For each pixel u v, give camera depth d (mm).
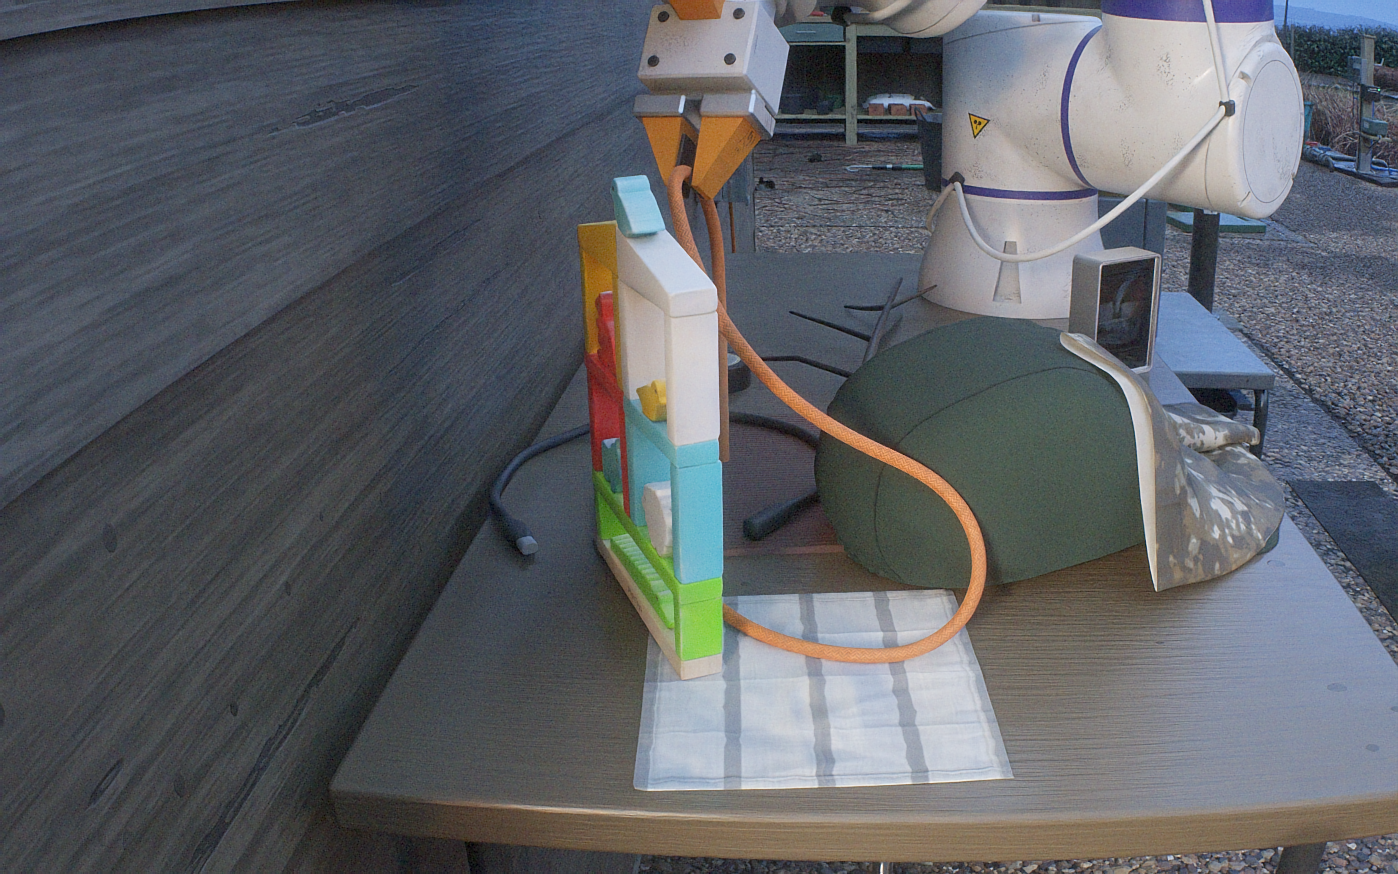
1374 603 1949
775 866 1436
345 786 469
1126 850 443
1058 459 569
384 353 597
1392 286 4173
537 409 928
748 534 667
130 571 360
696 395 489
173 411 393
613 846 463
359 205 548
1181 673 528
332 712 527
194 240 395
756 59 573
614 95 1220
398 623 617
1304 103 8338
